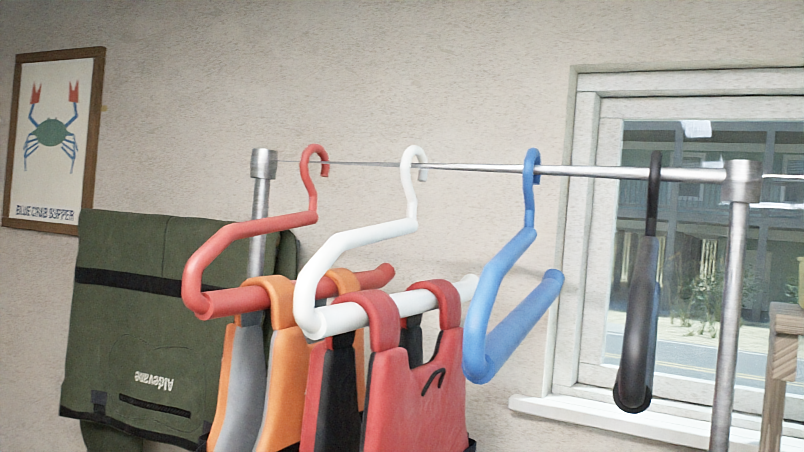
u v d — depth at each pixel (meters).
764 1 1.012
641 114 1.186
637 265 0.654
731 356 0.703
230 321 1.330
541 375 1.154
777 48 1.001
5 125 1.919
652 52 1.087
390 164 0.918
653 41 1.087
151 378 1.435
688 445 1.008
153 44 1.638
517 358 1.175
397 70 1.311
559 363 1.195
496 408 1.189
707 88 1.097
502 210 1.198
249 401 0.911
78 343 1.530
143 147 1.640
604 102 1.217
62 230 1.745
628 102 1.197
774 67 1.054
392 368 0.776
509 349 0.702
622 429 1.053
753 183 0.695
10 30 1.927
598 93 1.197
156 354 1.433
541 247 1.162
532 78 1.181
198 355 1.386
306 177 0.957
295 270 1.326
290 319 0.891
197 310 0.782
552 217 1.155
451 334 0.938
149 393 1.436
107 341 1.509
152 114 1.630
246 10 1.500
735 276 0.703
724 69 1.086
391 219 1.304
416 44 1.293
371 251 1.323
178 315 1.411
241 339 0.900
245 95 1.492
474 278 1.099
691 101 1.147
